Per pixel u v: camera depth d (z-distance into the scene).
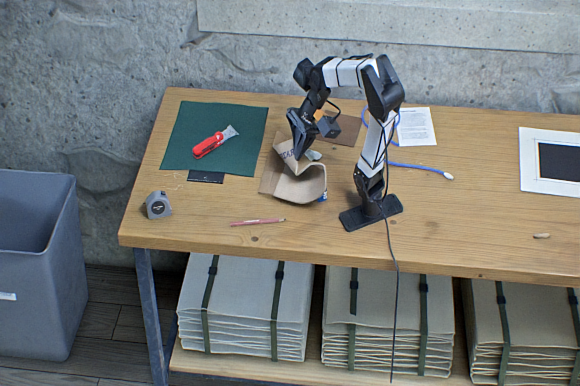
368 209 2.662
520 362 2.975
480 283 3.100
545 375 3.010
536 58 2.947
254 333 3.094
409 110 3.046
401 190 2.777
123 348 3.456
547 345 2.920
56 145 3.434
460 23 2.909
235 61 3.114
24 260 3.104
